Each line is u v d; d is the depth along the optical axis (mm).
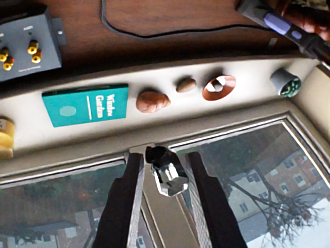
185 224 393
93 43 343
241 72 465
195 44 421
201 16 360
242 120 595
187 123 571
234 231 83
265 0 355
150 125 542
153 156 169
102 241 78
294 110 649
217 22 383
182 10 338
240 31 420
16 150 439
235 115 606
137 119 500
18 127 378
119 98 399
